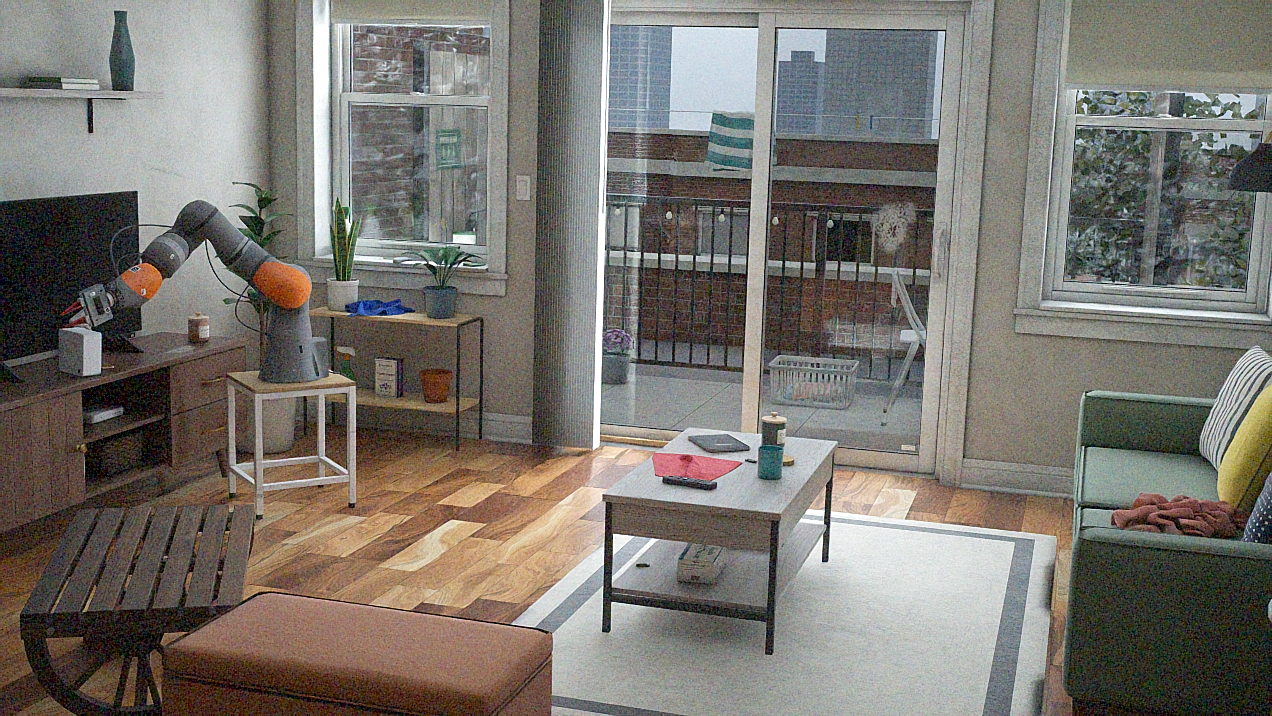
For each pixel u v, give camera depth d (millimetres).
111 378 5312
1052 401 6240
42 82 5420
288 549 5252
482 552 5285
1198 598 3466
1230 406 4867
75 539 4015
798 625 4632
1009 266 6204
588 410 6782
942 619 4725
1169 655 3507
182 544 4000
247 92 6914
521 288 6867
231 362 6074
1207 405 5219
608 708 3957
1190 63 5989
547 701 3338
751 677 4200
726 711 3960
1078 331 6150
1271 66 5903
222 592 3629
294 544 5312
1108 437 5317
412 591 4848
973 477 6375
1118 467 4967
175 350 5849
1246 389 4793
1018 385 6271
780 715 3944
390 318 6740
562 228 6650
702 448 5055
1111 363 6145
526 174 6771
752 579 4624
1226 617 3454
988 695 4122
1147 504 4247
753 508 4325
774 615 4357
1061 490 6274
